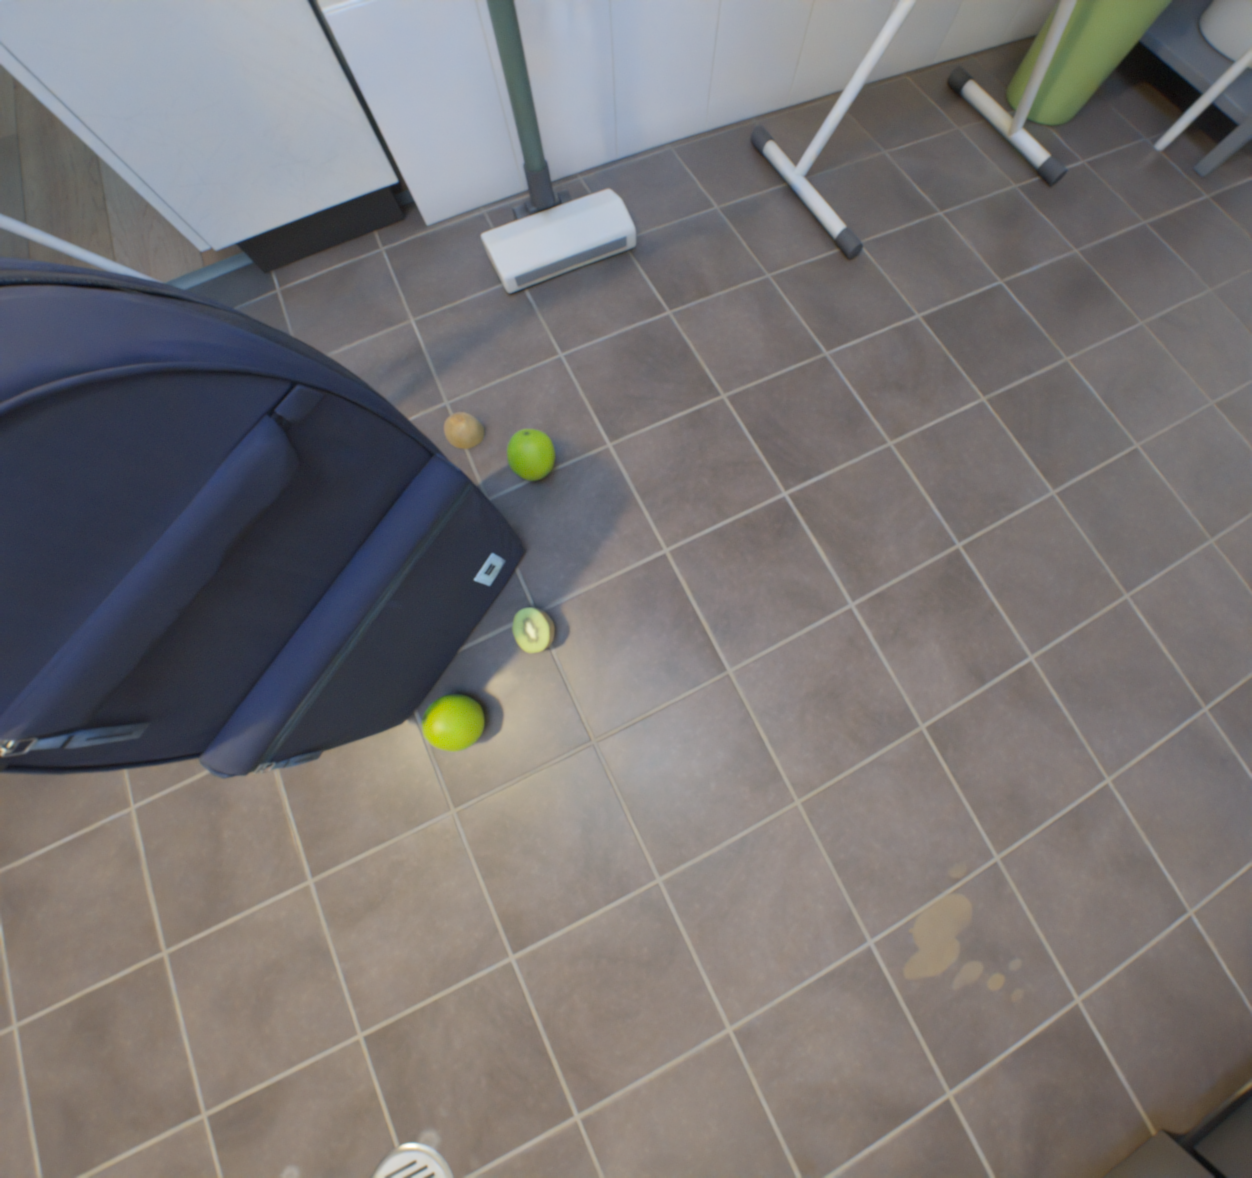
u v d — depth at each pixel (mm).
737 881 459
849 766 487
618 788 481
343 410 240
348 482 269
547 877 458
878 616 529
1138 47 826
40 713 173
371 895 451
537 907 451
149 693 221
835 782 484
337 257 661
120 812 467
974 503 567
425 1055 416
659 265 658
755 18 608
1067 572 545
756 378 609
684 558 545
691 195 696
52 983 424
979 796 480
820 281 654
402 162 584
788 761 489
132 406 156
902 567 544
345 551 299
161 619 200
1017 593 538
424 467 322
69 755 201
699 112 699
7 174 712
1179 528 561
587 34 546
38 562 153
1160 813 474
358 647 328
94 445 152
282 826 466
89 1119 396
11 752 175
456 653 509
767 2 596
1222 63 703
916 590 538
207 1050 413
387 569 308
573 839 468
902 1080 413
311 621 291
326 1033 419
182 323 171
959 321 640
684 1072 415
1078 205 707
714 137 733
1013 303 651
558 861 462
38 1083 402
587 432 586
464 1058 416
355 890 452
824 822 473
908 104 764
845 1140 400
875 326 635
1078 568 546
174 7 398
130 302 160
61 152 726
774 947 443
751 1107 407
